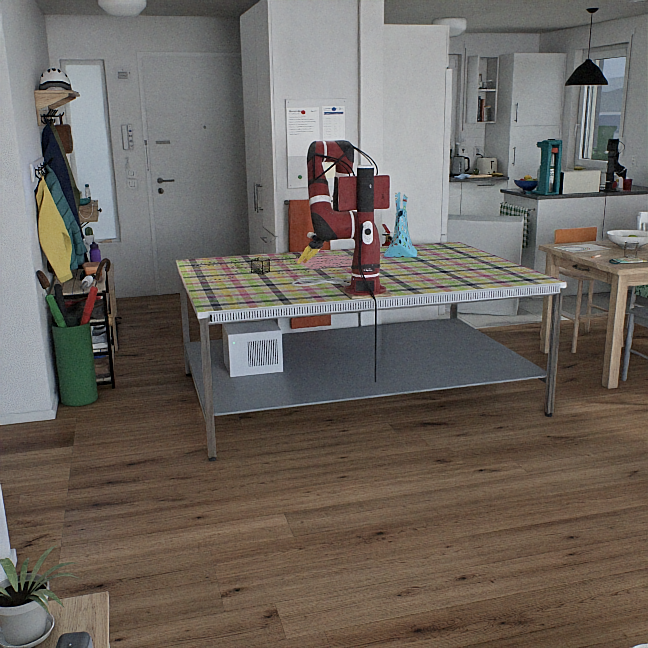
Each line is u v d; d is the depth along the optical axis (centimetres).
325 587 262.6
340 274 408.6
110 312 514.3
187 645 235.2
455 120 843.1
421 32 496.7
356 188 353.3
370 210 352.4
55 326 428.0
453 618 245.6
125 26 620.7
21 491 333.1
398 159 516.2
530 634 237.6
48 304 407.3
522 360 424.2
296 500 321.5
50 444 380.0
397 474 342.9
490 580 265.0
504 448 367.2
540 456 358.2
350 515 308.9
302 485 334.3
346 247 497.1
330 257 455.4
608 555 278.6
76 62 624.6
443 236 541.1
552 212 633.5
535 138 801.9
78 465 356.8
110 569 275.0
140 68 631.3
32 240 394.6
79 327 417.9
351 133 477.2
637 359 492.3
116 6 486.8
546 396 402.3
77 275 481.5
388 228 528.0
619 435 379.5
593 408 413.9
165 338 555.0
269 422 402.4
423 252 467.0
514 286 375.1
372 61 463.4
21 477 345.9
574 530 295.3
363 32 457.2
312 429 392.7
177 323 593.9
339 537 293.2
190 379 469.0
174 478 342.6
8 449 375.1
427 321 504.9
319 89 464.4
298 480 338.8
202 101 650.2
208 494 327.8
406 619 245.5
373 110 471.9
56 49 611.8
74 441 383.0
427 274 405.0
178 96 643.9
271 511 313.0
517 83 779.7
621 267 421.9
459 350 443.5
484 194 803.9
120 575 271.4
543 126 800.6
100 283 457.8
